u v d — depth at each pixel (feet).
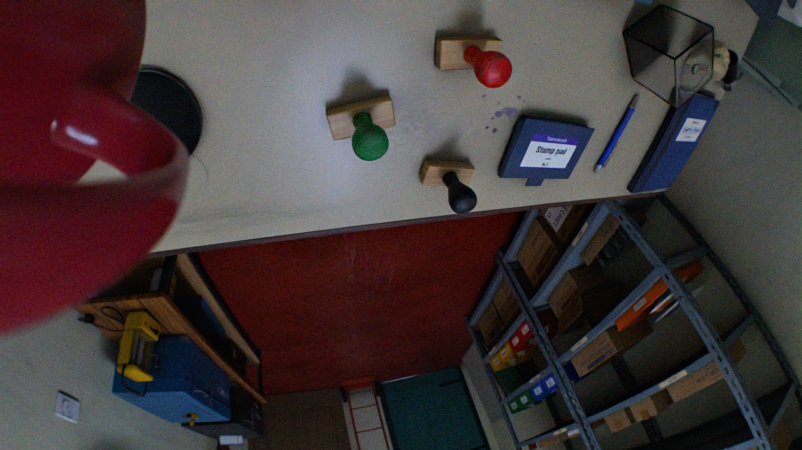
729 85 1.064
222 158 0.908
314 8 0.673
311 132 0.940
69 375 2.417
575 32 0.866
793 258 2.070
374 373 10.980
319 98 0.865
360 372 10.540
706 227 3.380
